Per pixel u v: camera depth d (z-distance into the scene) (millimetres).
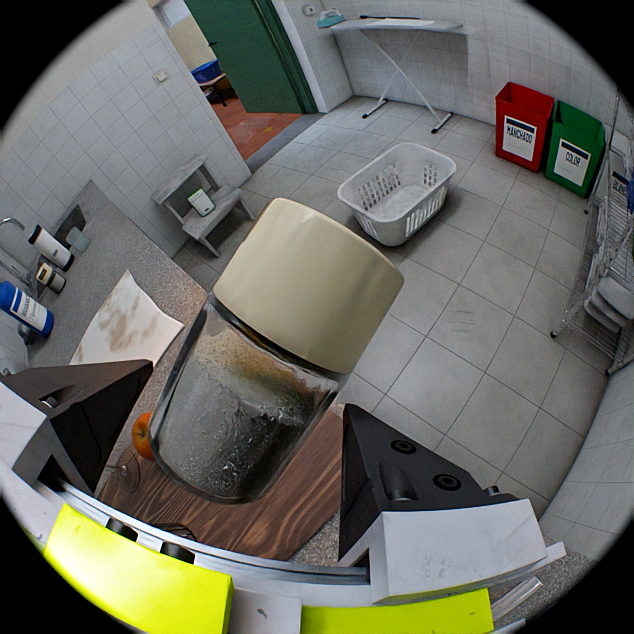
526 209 1393
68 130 966
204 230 1649
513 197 1450
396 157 1521
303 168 2031
